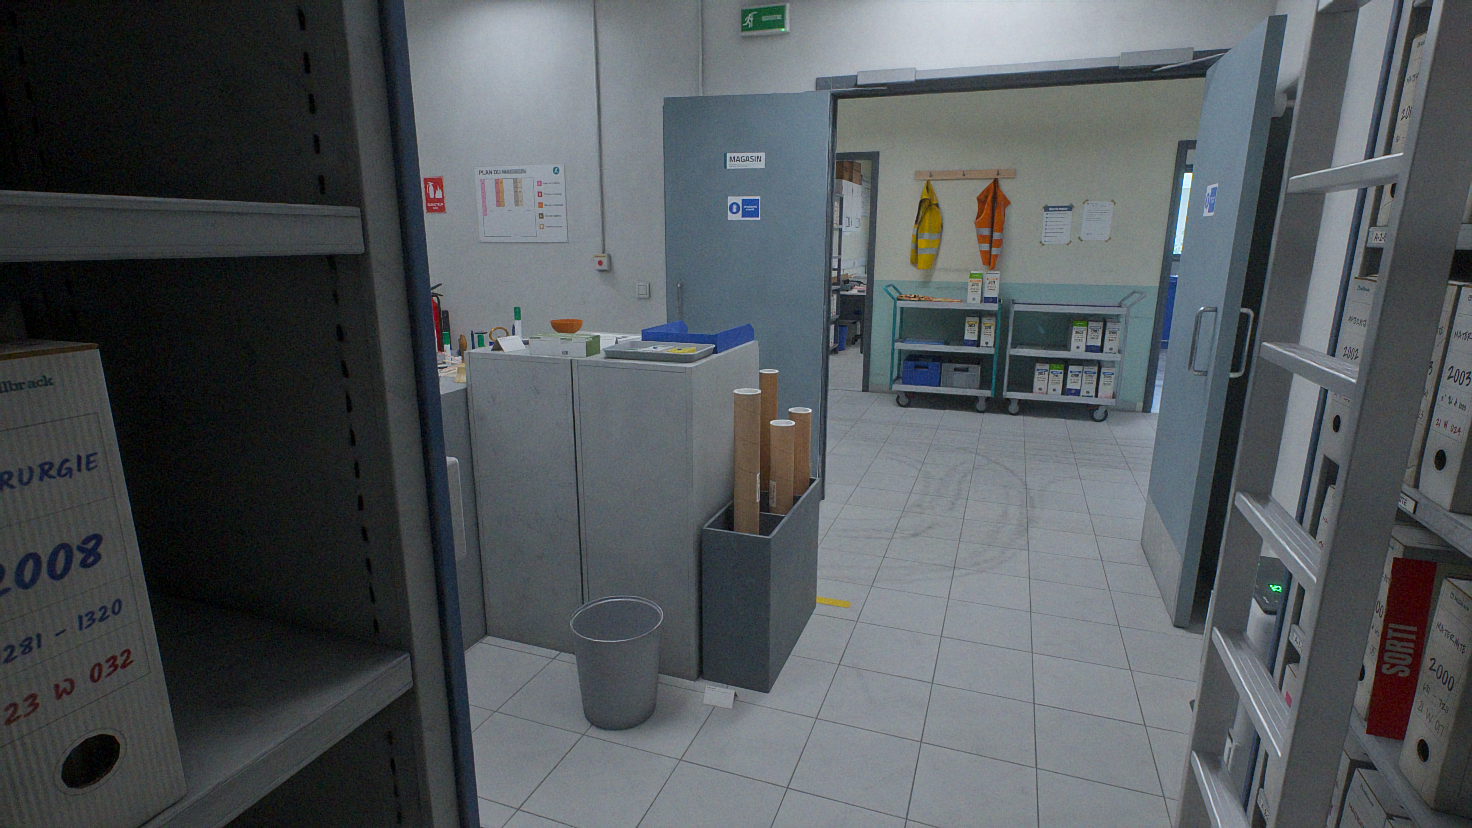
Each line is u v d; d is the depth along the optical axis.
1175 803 1.862
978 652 2.538
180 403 0.592
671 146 3.610
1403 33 1.046
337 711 0.502
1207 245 2.699
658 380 2.173
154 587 0.659
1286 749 0.905
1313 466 1.218
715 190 3.613
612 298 4.120
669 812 1.827
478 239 4.339
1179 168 5.600
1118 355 5.538
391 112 0.499
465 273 4.424
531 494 2.427
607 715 2.114
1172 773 1.967
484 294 4.410
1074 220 5.930
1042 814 1.825
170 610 0.621
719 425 2.373
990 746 2.069
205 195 0.533
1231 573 1.218
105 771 0.377
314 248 0.455
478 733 2.114
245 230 0.414
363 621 0.574
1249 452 1.171
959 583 3.044
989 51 3.221
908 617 2.770
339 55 0.466
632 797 1.875
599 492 2.332
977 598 2.918
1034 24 3.141
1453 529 0.836
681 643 2.350
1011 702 2.265
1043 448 5.007
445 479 0.570
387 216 0.504
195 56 0.507
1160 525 3.045
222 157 0.519
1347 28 1.018
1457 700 0.808
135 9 0.517
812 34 3.456
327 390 0.533
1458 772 0.820
